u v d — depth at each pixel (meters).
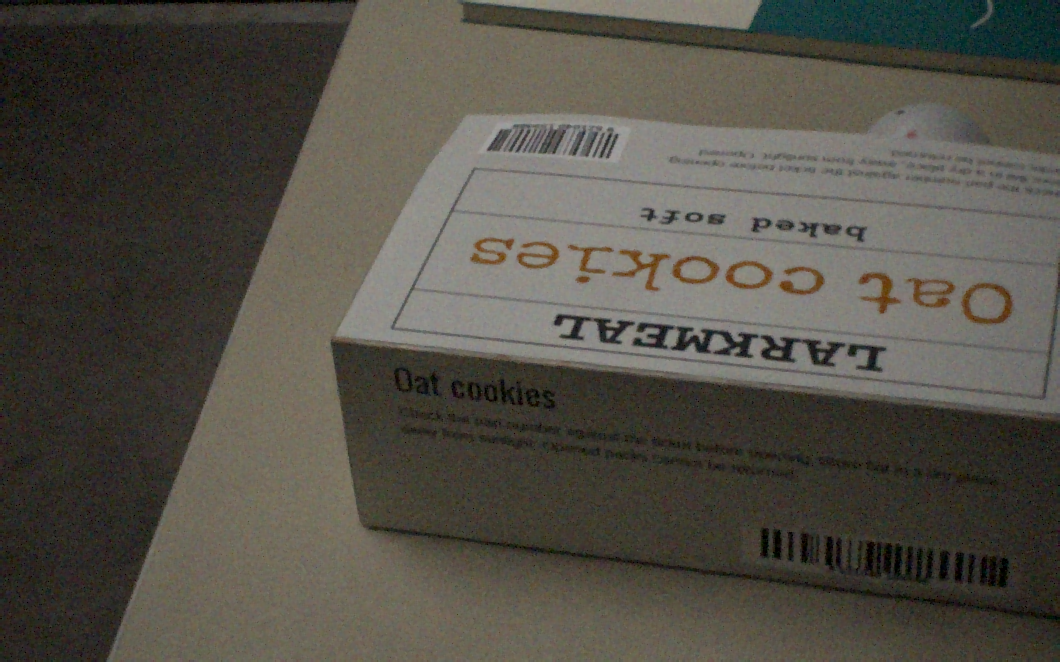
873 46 0.671
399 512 0.500
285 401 0.551
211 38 2.295
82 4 2.378
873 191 0.505
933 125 0.562
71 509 1.654
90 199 2.037
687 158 0.525
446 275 0.489
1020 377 0.443
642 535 0.483
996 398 0.437
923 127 0.562
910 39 0.670
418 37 0.712
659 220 0.502
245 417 0.547
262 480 0.525
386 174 0.641
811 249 0.487
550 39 0.704
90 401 1.768
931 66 0.668
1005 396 0.438
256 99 2.175
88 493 1.668
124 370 1.801
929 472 0.448
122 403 1.763
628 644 0.468
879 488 0.455
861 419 0.444
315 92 2.178
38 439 1.731
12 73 2.264
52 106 2.196
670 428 0.460
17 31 2.346
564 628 0.474
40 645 1.529
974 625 0.465
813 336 0.459
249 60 2.247
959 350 0.451
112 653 0.479
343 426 0.540
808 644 0.464
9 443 1.729
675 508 0.475
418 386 0.473
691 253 0.489
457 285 0.485
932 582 0.468
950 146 0.519
